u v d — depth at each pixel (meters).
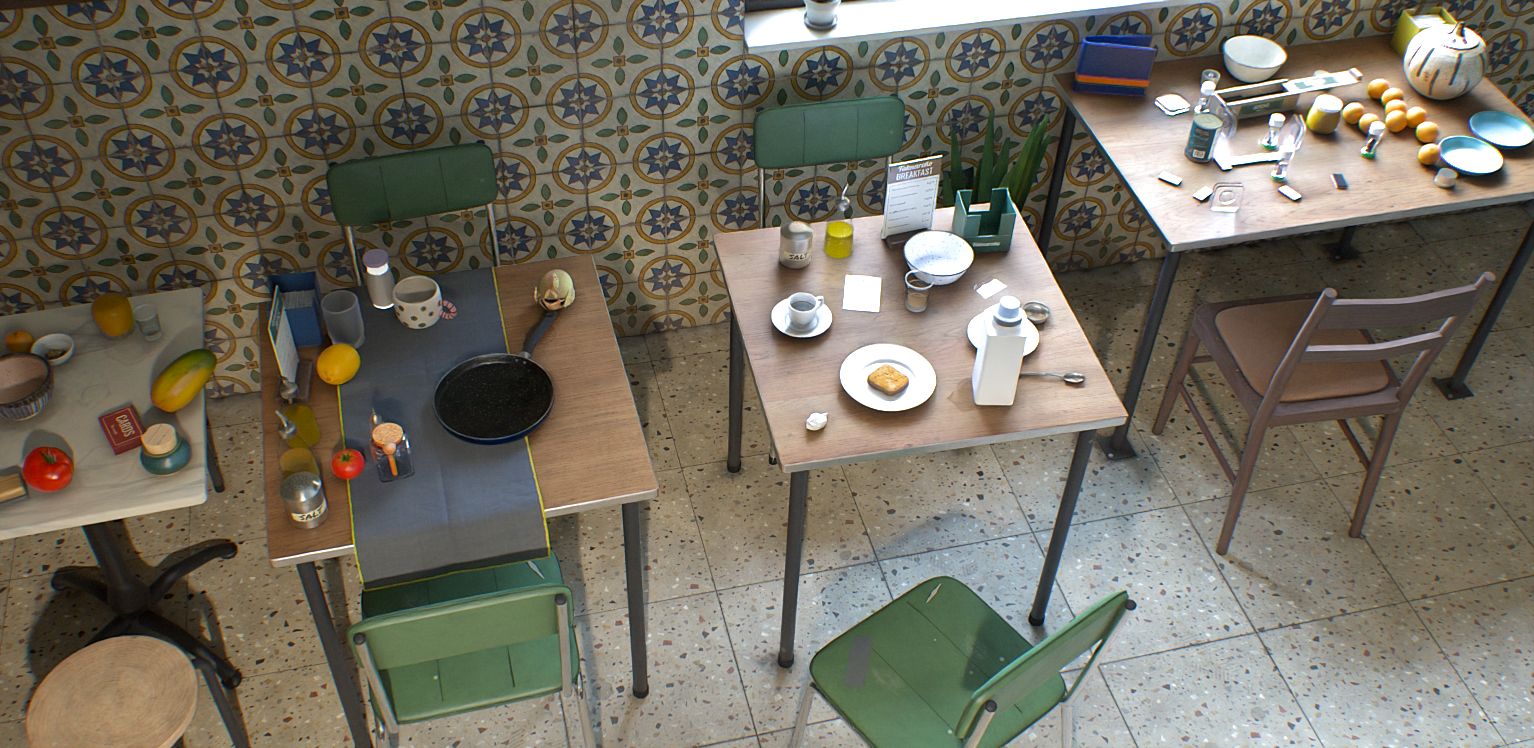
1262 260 4.368
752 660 3.308
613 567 3.484
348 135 3.380
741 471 3.712
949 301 3.082
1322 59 3.796
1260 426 3.300
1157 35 3.761
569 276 3.025
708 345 4.038
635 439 2.776
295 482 2.558
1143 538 3.594
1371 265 4.366
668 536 3.556
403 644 2.448
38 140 3.196
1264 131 3.558
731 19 3.413
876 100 3.486
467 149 3.308
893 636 2.822
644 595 3.428
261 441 3.738
